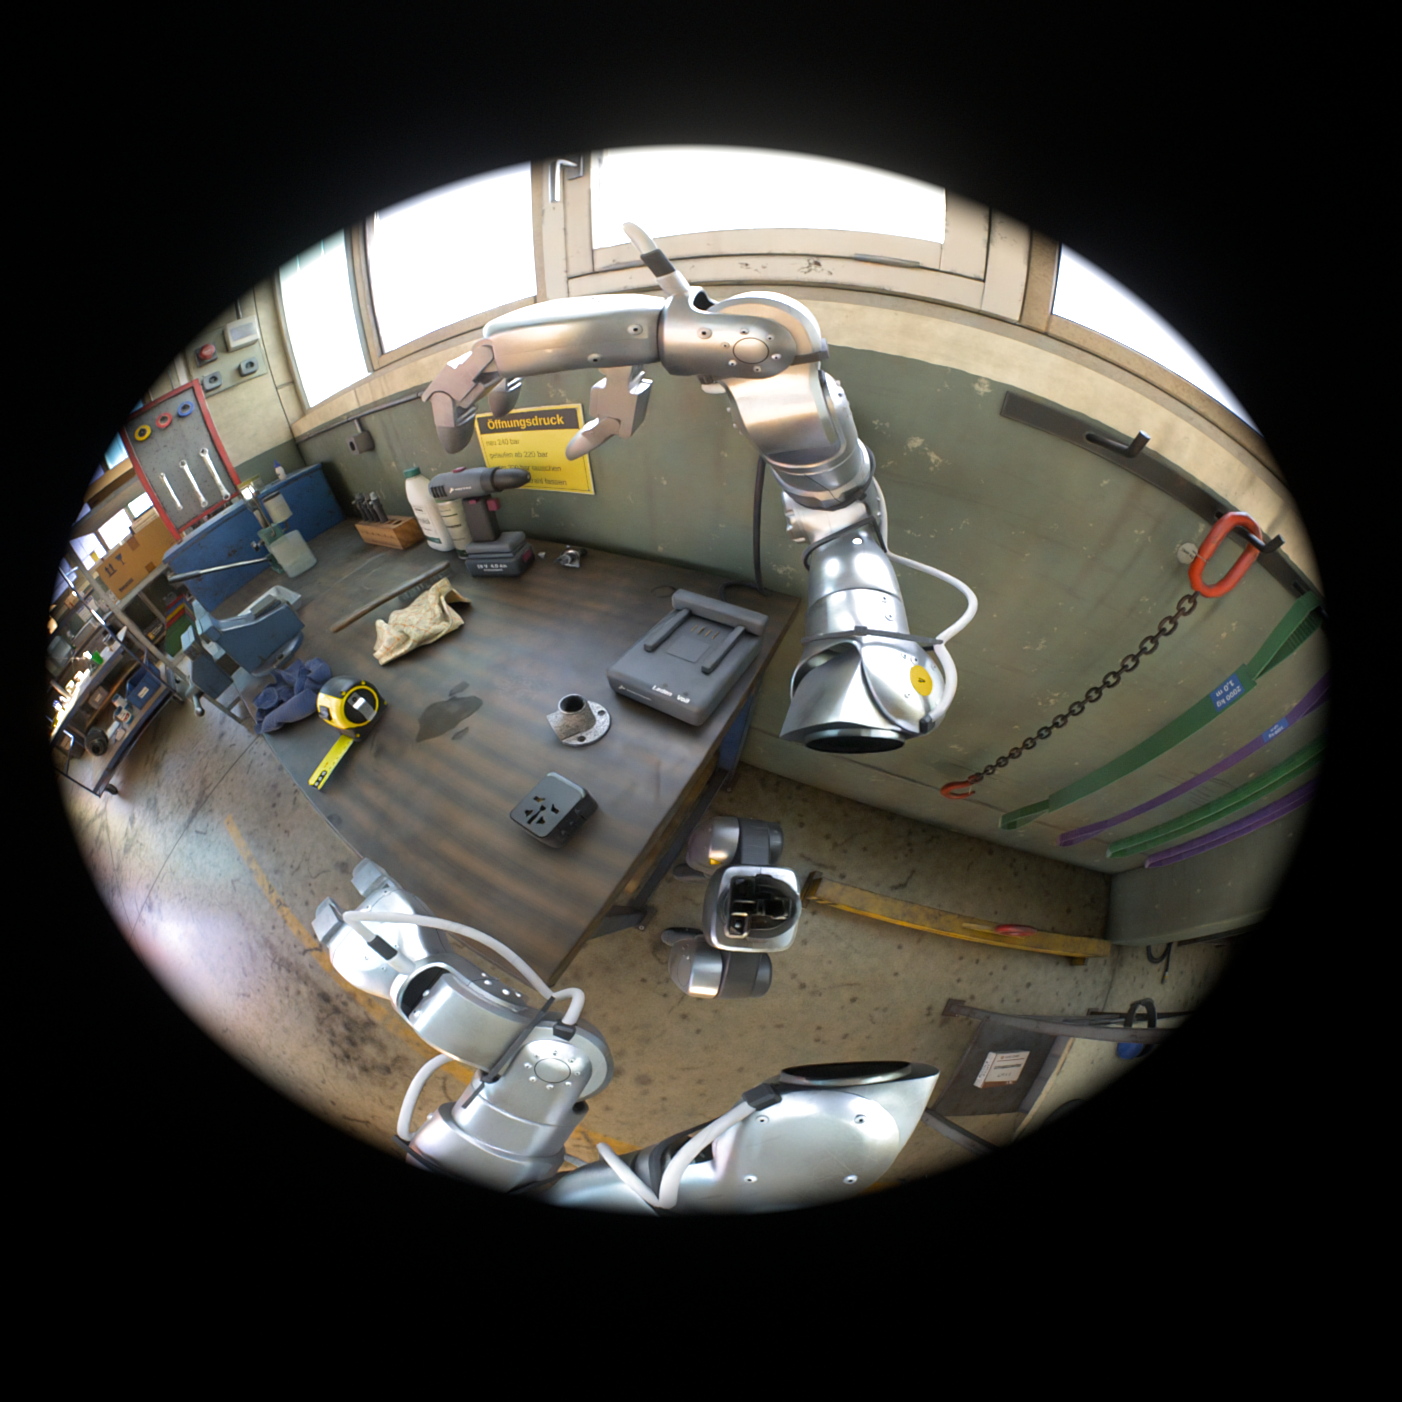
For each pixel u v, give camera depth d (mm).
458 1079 512
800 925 959
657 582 658
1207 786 425
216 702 1214
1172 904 502
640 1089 572
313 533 971
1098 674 478
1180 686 375
